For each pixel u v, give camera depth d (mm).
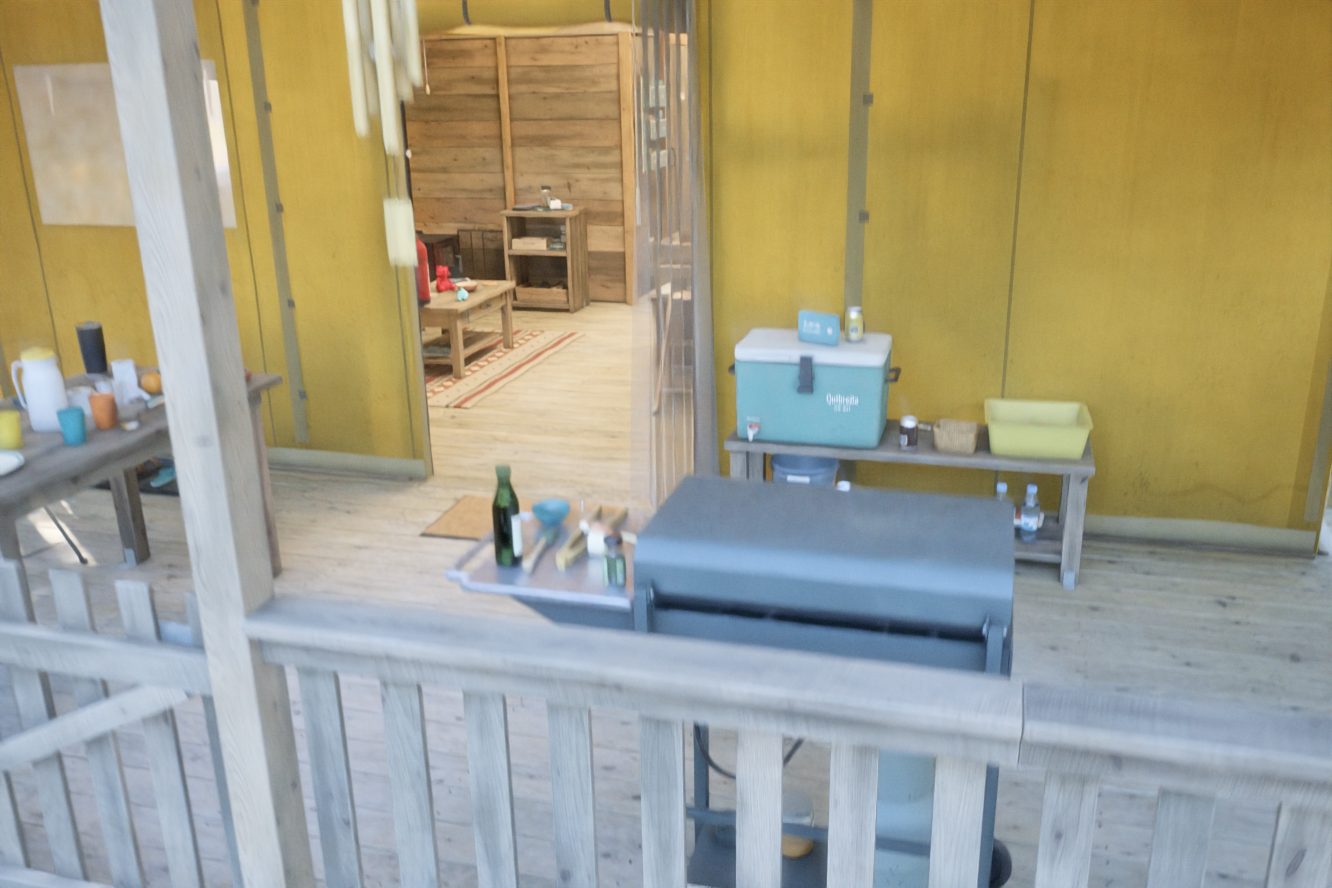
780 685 1665
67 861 2324
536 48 8666
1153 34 3894
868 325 4471
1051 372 4337
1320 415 4120
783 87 4288
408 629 1856
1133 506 4404
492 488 5138
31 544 4628
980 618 1882
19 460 3202
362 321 5099
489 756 1938
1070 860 1693
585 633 1831
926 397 4499
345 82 4772
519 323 8468
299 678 2003
